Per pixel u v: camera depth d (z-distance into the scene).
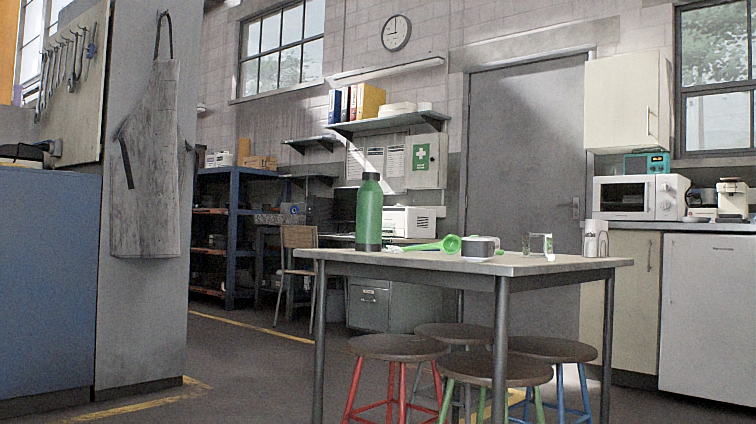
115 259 2.336
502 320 1.195
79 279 2.220
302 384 2.703
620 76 3.151
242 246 5.644
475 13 4.172
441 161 4.209
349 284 4.012
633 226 2.770
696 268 2.563
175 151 2.362
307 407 2.355
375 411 2.339
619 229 2.856
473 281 1.252
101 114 2.291
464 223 4.148
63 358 2.170
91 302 2.258
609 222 2.853
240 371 2.893
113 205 2.323
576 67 3.620
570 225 3.603
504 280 1.197
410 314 3.909
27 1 13.104
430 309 4.101
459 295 2.176
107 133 2.303
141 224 2.356
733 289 2.453
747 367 2.396
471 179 4.135
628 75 3.121
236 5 6.403
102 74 2.290
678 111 3.236
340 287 4.938
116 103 2.330
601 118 3.218
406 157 4.384
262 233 5.091
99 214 2.282
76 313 2.211
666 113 3.151
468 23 4.211
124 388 2.373
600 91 3.228
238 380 2.721
